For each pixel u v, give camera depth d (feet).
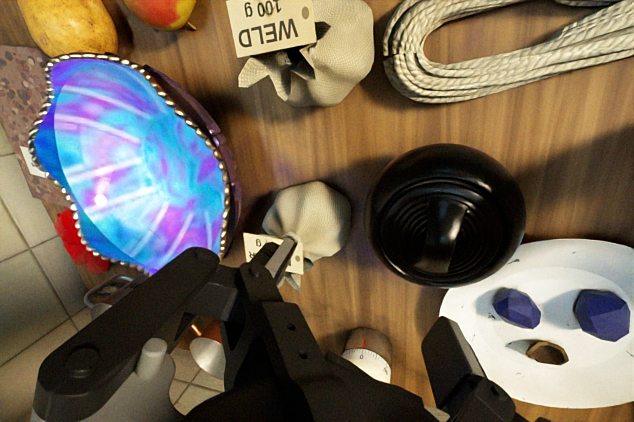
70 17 0.865
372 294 1.165
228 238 0.890
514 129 0.784
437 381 0.409
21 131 1.339
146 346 0.207
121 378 0.194
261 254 0.420
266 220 0.964
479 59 0.702
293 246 0.456
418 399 0.284
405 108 0.849
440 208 0.637
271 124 1.004
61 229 1.608
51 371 0.169
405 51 0.716
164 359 0.231
